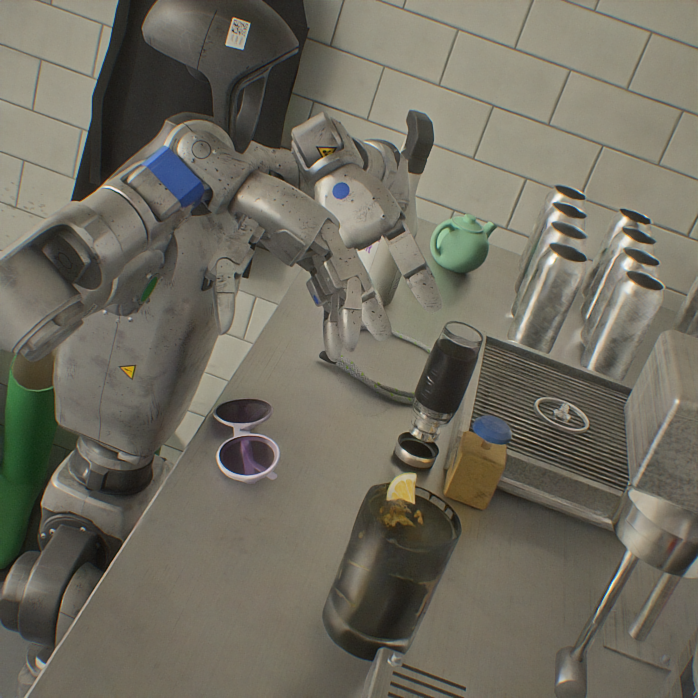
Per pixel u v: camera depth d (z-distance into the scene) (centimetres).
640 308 148.1
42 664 121.3
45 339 79.7
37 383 222.9
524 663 98.9
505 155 193.5
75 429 117.3
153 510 101.4
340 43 190.4
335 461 117.6
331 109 195.6
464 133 193.1
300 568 100.7
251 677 87.5
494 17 184.0
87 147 200.2
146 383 109.7
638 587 114.7
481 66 187.7
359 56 190.7
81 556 119.9
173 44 99.1
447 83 190.0
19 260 79.3
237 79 99.2
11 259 79.0
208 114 193.2
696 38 179.7
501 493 122.2
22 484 221.1
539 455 123.7
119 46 191.1
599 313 160.4
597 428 133.9
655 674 103.3
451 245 169.8
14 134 208.5
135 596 91.3
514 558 112.4
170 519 101.1
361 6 187.1
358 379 134.2
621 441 132.8
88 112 204.0
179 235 102.7
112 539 123.2
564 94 187.3
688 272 196.5
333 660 91.9
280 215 87.2
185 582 94.5
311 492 111.4
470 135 193.1
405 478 92.1
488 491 116.5
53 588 116.9
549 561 113.8
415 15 186.1
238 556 99.5
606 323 151.2
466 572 107.9
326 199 110.2
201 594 93.9
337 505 110.9
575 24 182.2
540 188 194.9
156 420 114.0
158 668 85.4
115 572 93.0
